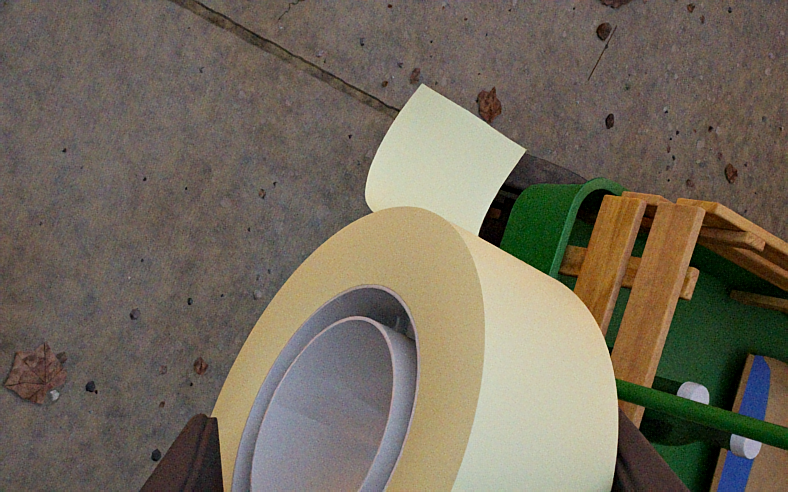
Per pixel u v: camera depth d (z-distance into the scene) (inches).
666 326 47.84
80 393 53.30
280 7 57.14
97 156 52.38
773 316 69.07
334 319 6.13
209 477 5.55
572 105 70.27
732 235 50.59
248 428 6.17
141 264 54.31
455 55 64.25
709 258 61.04
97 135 52.26
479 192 6.61
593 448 5.09
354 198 61.26
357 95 60.57
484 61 65.59
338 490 6.22
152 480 5.22
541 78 68.43
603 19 70.94
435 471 4.81
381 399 6.30
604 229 51.17
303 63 58.32
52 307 51.99
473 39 64.89
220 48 55.42
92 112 51.99
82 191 52.15
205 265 56.35
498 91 66.51
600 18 70.77
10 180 50.19
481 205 6.63
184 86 54.53
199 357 56.60
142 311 54.64
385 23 61.09
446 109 6.35
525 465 4.87
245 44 56.21
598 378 5.28
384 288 5.67
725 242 51.28
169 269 55.21
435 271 5.40
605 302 49.97
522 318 5.14
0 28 49.20
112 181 52.94
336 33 59.31
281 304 6.41
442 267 5.37
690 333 64.63
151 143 53.87
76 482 53.76
